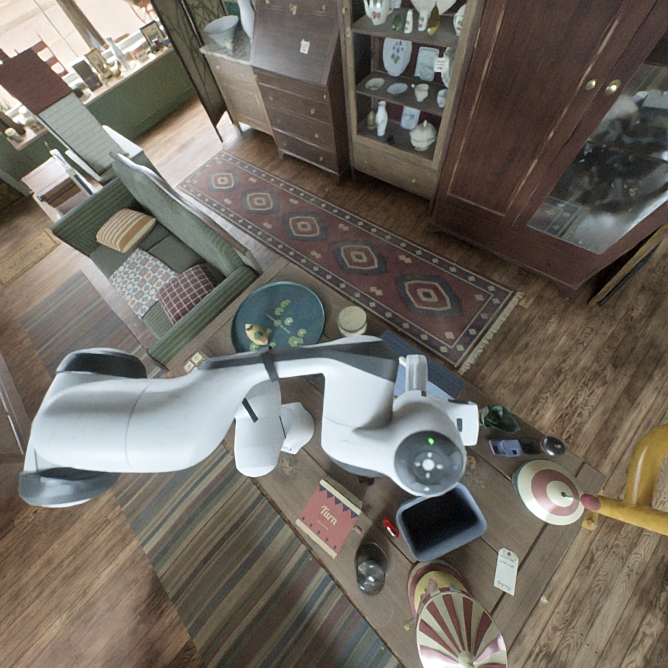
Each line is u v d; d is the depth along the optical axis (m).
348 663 1.213
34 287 2.683
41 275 2.741
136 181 1.606
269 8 1.865
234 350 1.105
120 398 0.265
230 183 2.803
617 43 0.865
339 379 0.305
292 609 1.323
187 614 1.389
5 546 1.697
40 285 2.679
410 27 1.414
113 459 0.254
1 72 1.671
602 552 1.218
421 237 2.102
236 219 2.559
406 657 0.663
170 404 0.266
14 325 2.509
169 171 3.105
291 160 2.788
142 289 1.769
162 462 0.264
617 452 1.353
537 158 1.242
